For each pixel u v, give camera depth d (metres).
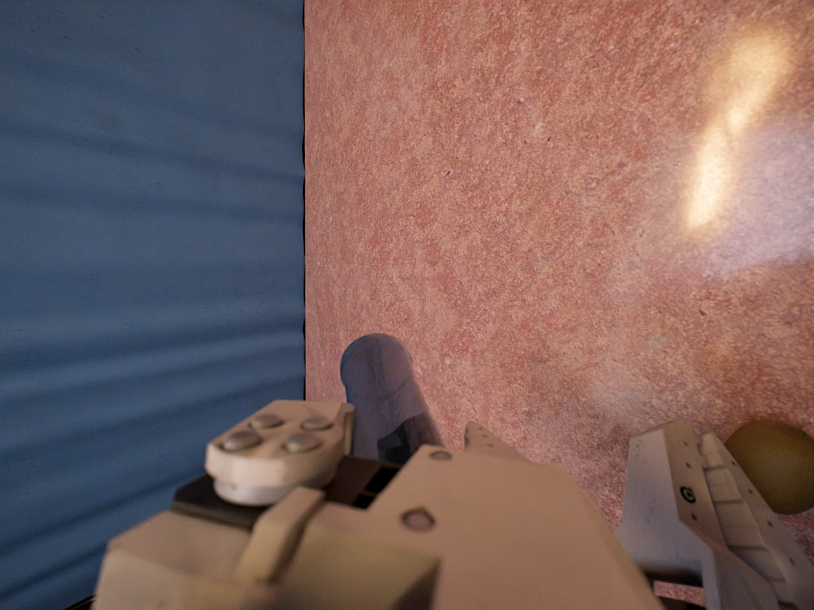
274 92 0.599
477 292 0.349
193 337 0.605
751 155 0.185
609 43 0.232
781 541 0.103
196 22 0.498
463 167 0.346
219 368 0.652
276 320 0.704
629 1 0.220
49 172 0.436
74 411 0.516
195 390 0.629
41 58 0.408
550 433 0.300
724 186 0.194
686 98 0.203
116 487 0.579
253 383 0.703
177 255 0.555
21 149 0.417
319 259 0.654
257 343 0.696
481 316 0.348
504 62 0.296
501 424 0.342
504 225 0.314
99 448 0.552
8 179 0.414
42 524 0.522
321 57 0.560
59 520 0.536
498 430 0.346
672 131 0.210
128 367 0.550
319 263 0.656
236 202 0.598
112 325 0.519
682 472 0.110
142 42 0.468
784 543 0.103
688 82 0.202
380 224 0.476
